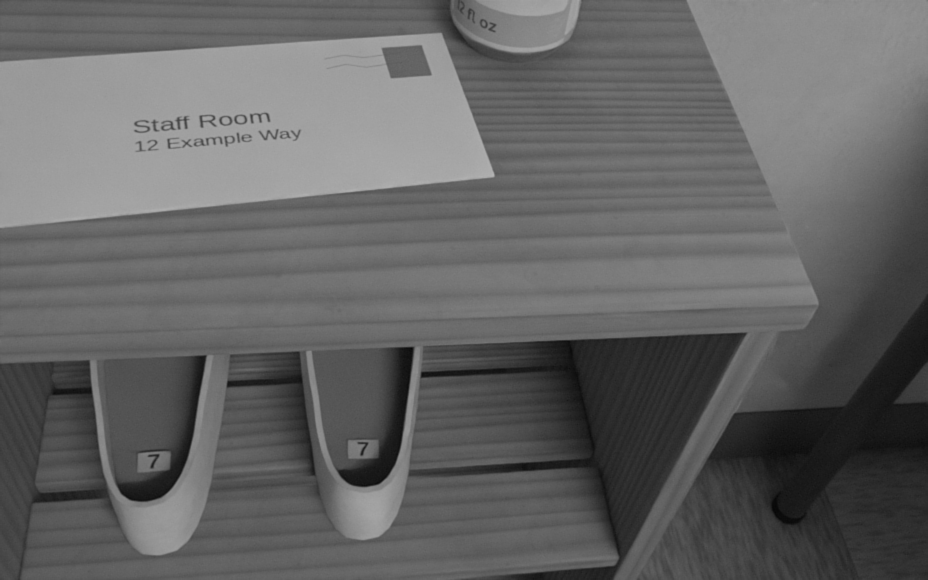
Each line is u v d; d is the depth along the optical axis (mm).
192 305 384
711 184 461
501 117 474
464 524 644
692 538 1210
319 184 430
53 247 394
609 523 656
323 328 388
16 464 594
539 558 635
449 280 406
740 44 757
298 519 633
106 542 609
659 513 586
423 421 689
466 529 642
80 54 469
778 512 1234
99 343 377
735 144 481
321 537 627
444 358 725
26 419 618
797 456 1302
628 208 445
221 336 384
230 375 702
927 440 1331
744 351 457
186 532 604
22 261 388
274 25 499
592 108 486
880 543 1235
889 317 1087
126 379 645
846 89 809
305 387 655
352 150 446
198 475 599
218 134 443
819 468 1139
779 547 1216
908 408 1254
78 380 683
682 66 515
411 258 412
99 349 380
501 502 657
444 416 694
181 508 583
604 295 411
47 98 445
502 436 689
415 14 518
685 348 519
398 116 464
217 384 645
